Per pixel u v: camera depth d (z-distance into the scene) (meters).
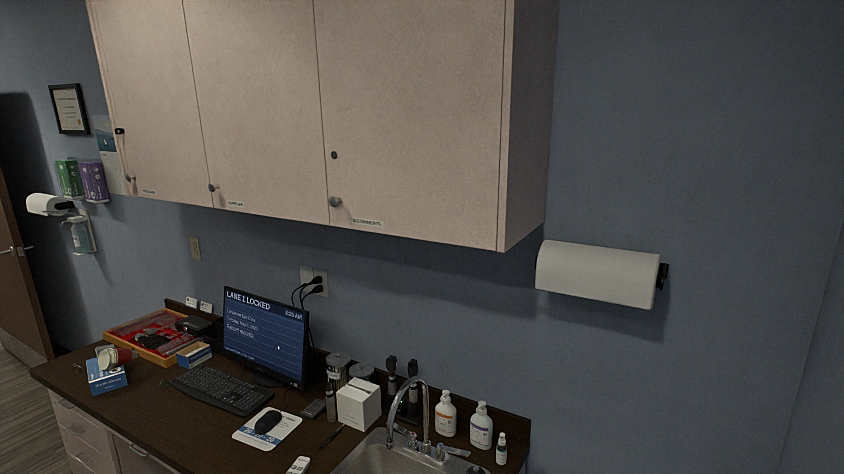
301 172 1.277
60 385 1.866
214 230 2.111
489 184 0.996
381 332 1.733
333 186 1.229
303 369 1.704
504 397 1.520
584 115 1.166
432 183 1.069
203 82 1.389
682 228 1.118
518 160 1.019
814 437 0.932
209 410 1.696
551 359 1.394
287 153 1.285
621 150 1.143
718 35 0.986
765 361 1.101
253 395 1.741
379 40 1.042
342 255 1.733
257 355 1.840
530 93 1.029
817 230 0.986
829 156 0.944
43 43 2.467
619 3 1.063
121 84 1.616
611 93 1.121
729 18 0.969
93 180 2.441
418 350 1.661
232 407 1.688
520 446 1.492
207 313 2.295
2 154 3.144
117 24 1.536
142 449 1.668
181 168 1.563
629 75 1.091
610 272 1.086
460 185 1.033
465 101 0.974
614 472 1.385
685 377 1.206
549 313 1.358
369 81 1.085
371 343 1.776
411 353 1.683
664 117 1.077
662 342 1.213
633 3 1.049
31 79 2.644
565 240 1.276
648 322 1.218
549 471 1.505
